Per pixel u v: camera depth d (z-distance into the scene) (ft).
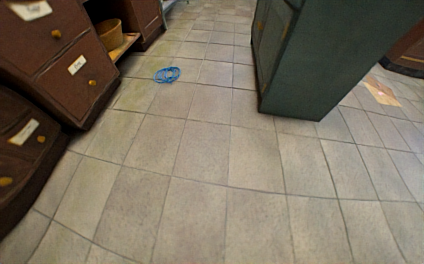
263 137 2.138
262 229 1.459
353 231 1.401
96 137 2.032
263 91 2.054
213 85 2.814
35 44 1.083
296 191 1.690
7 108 1.092
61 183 1.581
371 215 1.482
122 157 1.869
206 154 1.951
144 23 3.184
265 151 2.002
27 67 1.044
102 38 2.266
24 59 1.016
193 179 1.751
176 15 5.327
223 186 1.714
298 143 2.092
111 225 1.398
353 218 1.482
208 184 1.722
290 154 1.984
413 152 2.028
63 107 1.518
